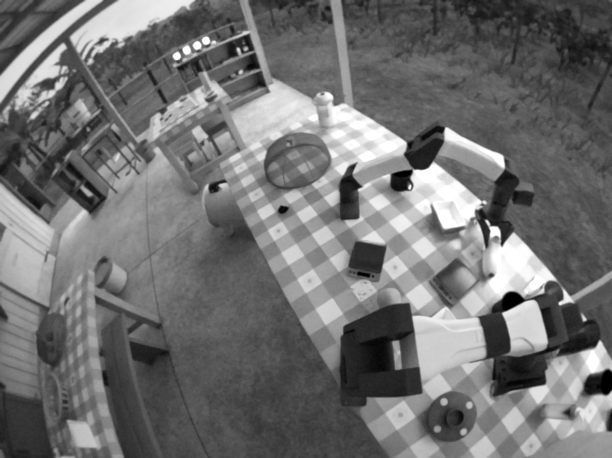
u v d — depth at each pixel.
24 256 1.614
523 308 0.237
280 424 1.202
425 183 0.895
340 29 1.297
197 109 1.615
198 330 1.528
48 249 2.203
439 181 0.893
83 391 0.646
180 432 1.195
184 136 2.007
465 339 0.220
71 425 0.477
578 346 0.461
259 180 1.023
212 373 1.379
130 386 0.948
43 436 0.715
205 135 2.772
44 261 2.027
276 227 0.885
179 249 1.891
